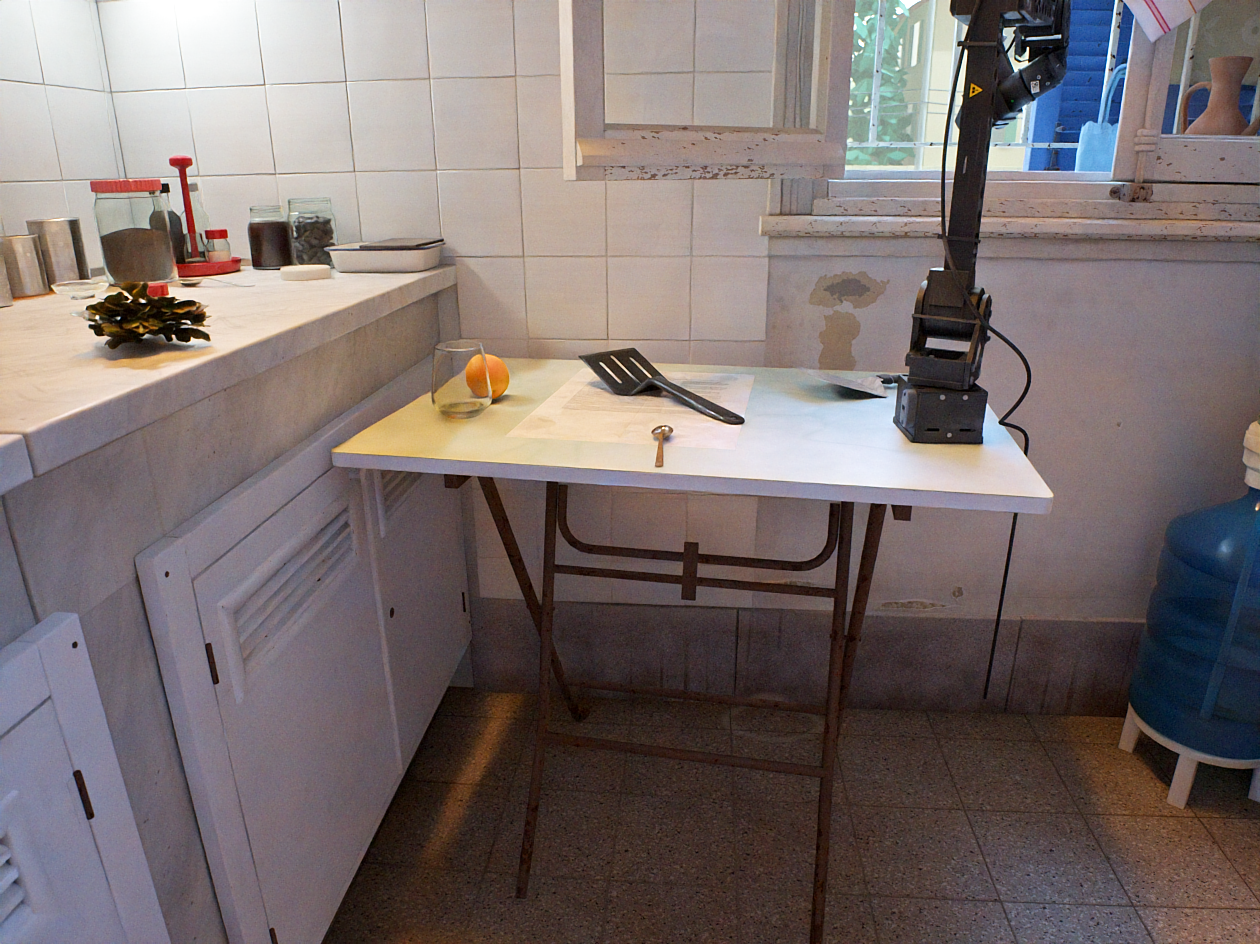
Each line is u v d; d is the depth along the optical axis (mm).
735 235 1479
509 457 1007
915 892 1312
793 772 1273
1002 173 1440
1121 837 1409
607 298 1539
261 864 917
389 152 1484
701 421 1144
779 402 1236
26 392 657
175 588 758
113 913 673
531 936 1245
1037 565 1643
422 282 1358
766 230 1425
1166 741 1464
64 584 646
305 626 1005
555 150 1458
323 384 1102
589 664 1796
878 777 1570
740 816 1480
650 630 1754
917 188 1419
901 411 1055
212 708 820
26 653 582
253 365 846
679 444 1049
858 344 1530
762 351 1544
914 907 1285
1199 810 1462
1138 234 1370
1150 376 1499
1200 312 1453
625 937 1243
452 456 1013
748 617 1722
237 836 867
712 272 1504
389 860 1388
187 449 806
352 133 1479
